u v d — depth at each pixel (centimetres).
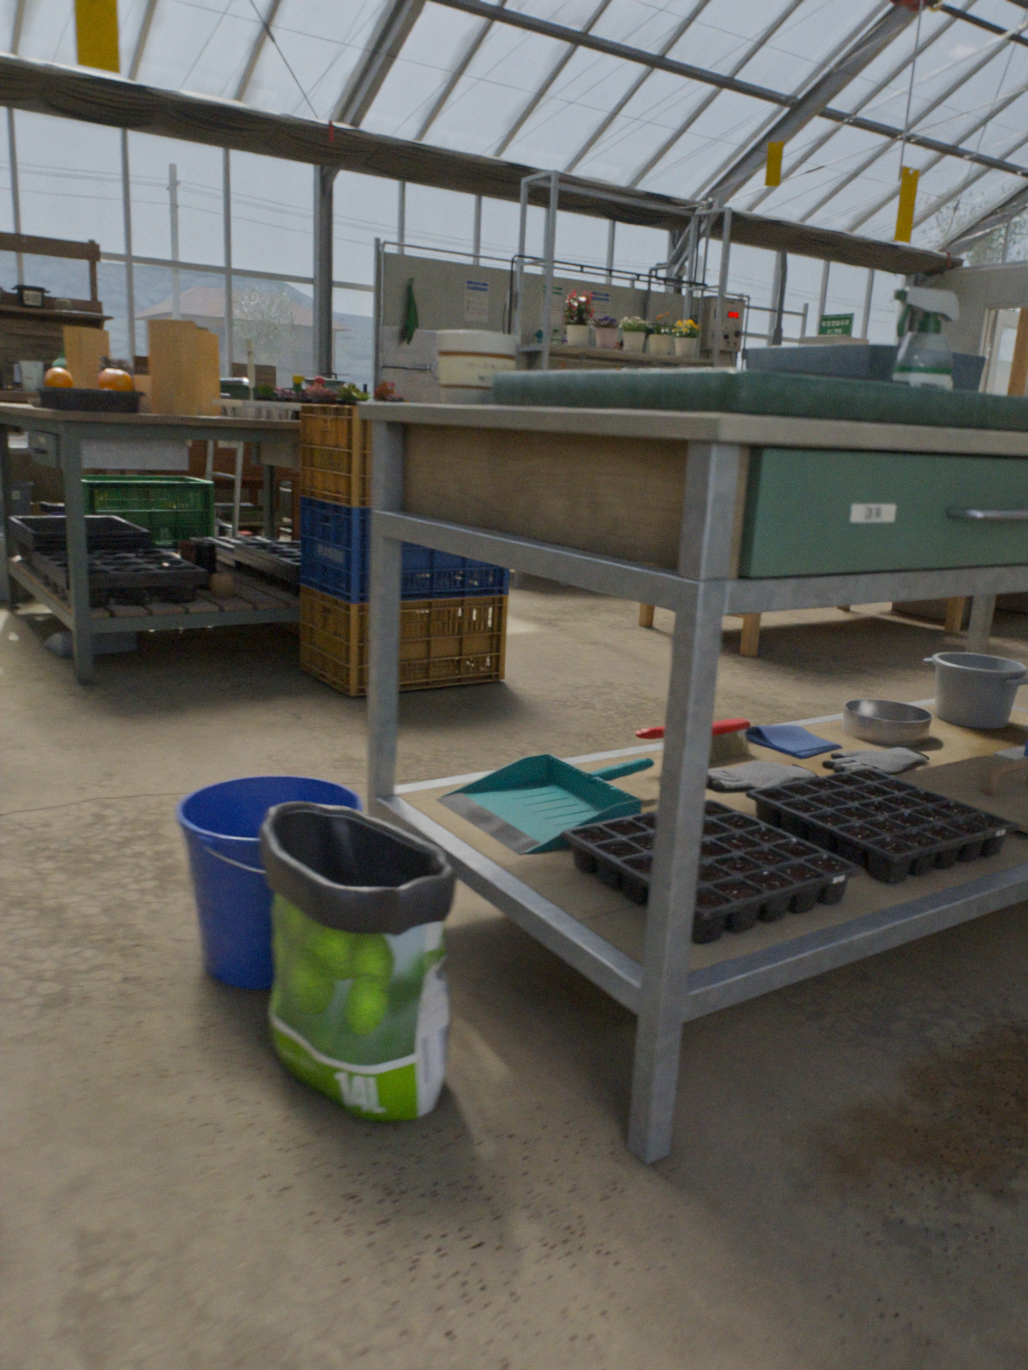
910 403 115.7
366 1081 117.5
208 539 422.3
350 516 286.2
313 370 694.3
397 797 165.2
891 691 337.6
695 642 100.7
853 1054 137.7
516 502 130.2
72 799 211.2
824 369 171.1
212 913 143.6
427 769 240.2
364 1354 90.0
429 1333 92.6
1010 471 120.1
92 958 151.6
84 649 294.4
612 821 146.2
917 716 218.2
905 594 116.7
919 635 437.6
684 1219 107.5
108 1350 89.3
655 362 568.9
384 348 704.7
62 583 298.1
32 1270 97.0
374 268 690.4
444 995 122.2
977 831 151.0
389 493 153.9
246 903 140.9
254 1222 104.1
